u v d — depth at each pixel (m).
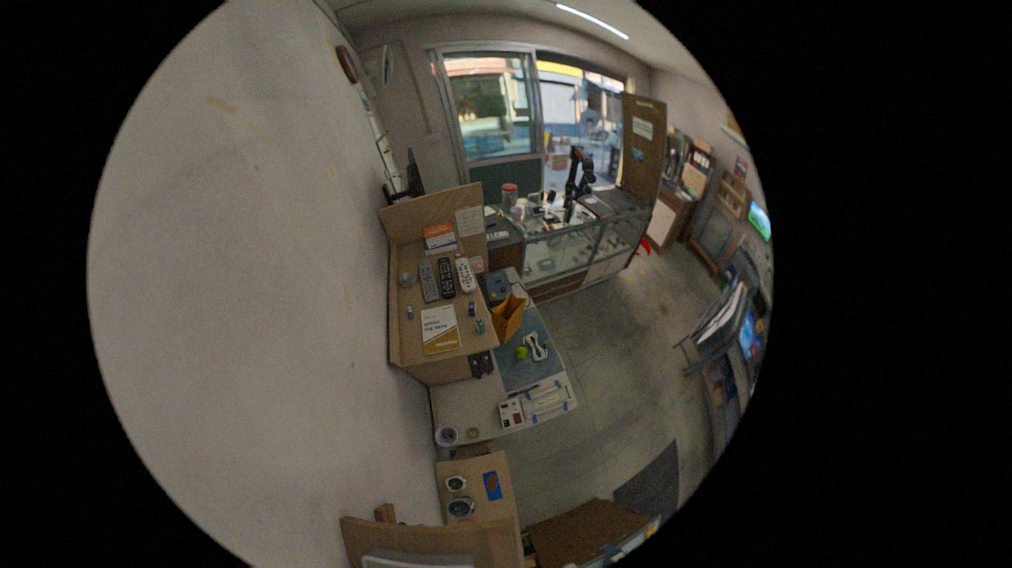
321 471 0.139
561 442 0.871
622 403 0.840
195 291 0.089
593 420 0.876
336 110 0.488
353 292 0.418
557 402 0.569
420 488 0.329
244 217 0.161
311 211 0.316
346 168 0.525
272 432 0.115
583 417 0.930
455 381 0.761
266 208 0.201
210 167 0.101
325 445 0.173
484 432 0.584
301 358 0.210
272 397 0.140
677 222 1.061
